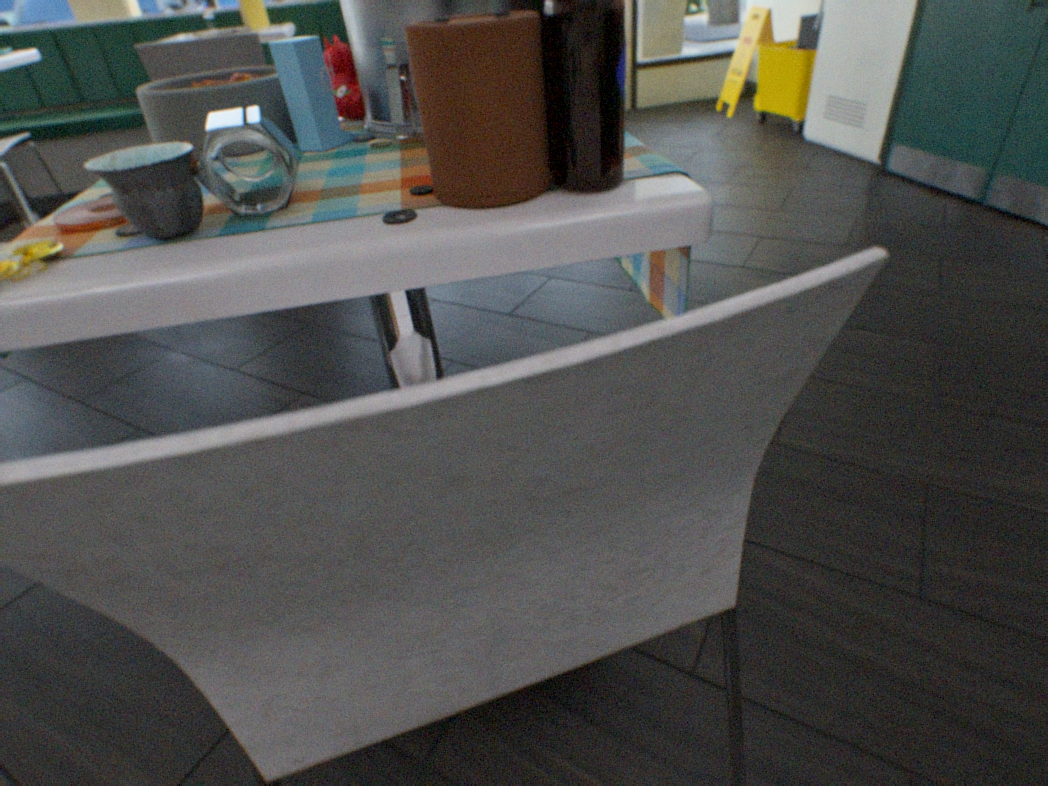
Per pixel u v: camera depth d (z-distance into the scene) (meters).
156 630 0.336
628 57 4.211
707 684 0.927
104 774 0.886
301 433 0.227
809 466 1.292
